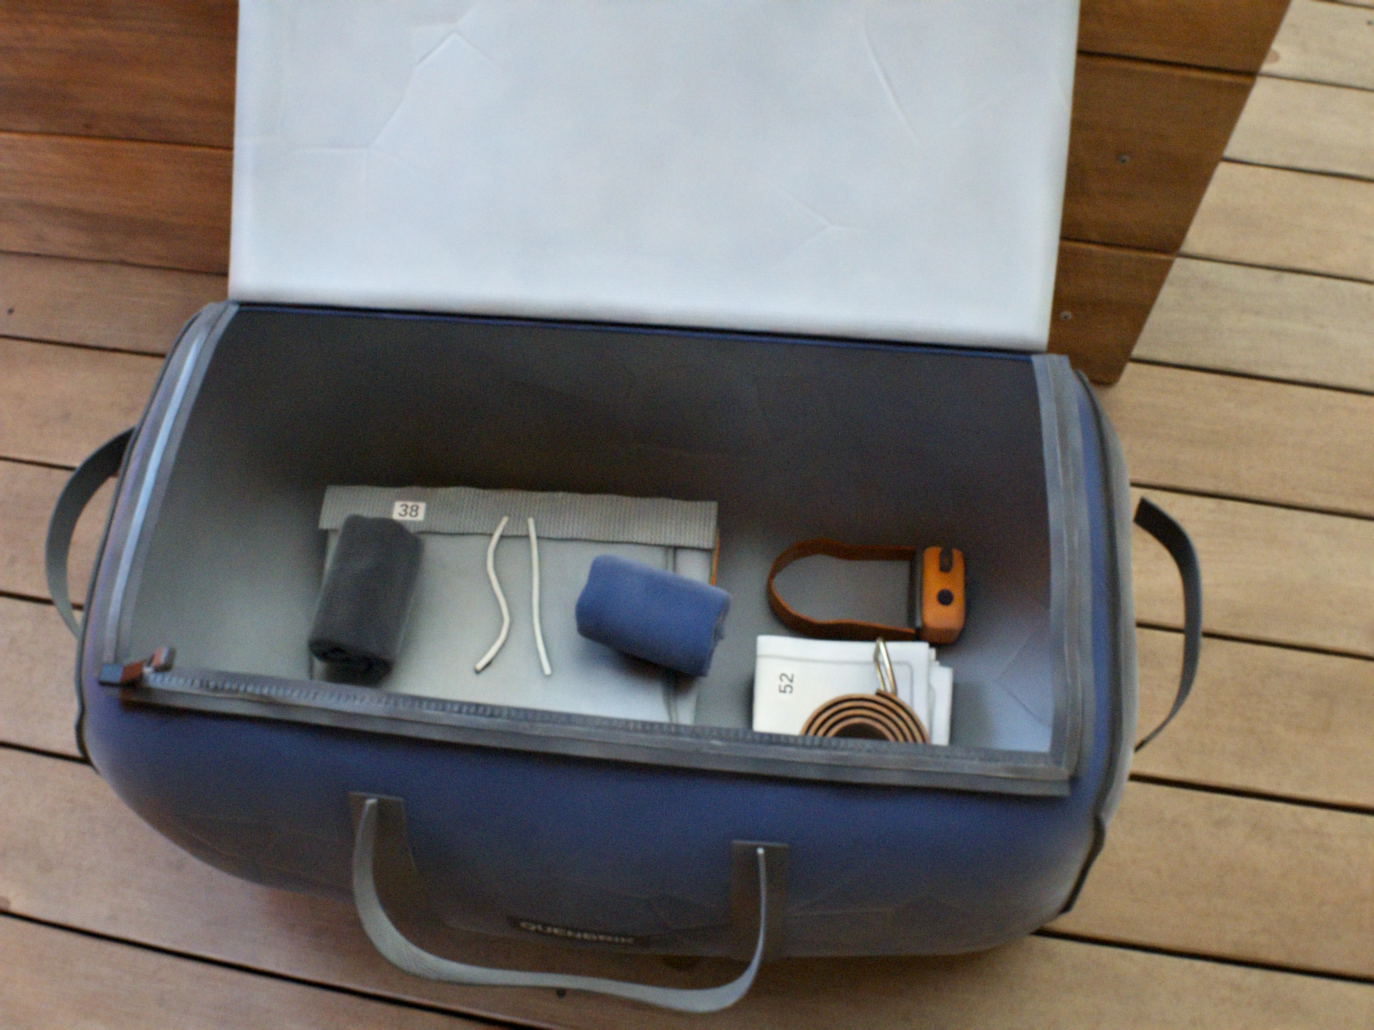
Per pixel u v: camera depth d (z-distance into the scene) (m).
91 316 1.071
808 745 0.588
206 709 0.609
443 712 0.612
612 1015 0.806
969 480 0.894
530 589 0.850
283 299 0.725
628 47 0.698
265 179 0.729
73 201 1.022
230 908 0.845
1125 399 0.993
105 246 1.071
